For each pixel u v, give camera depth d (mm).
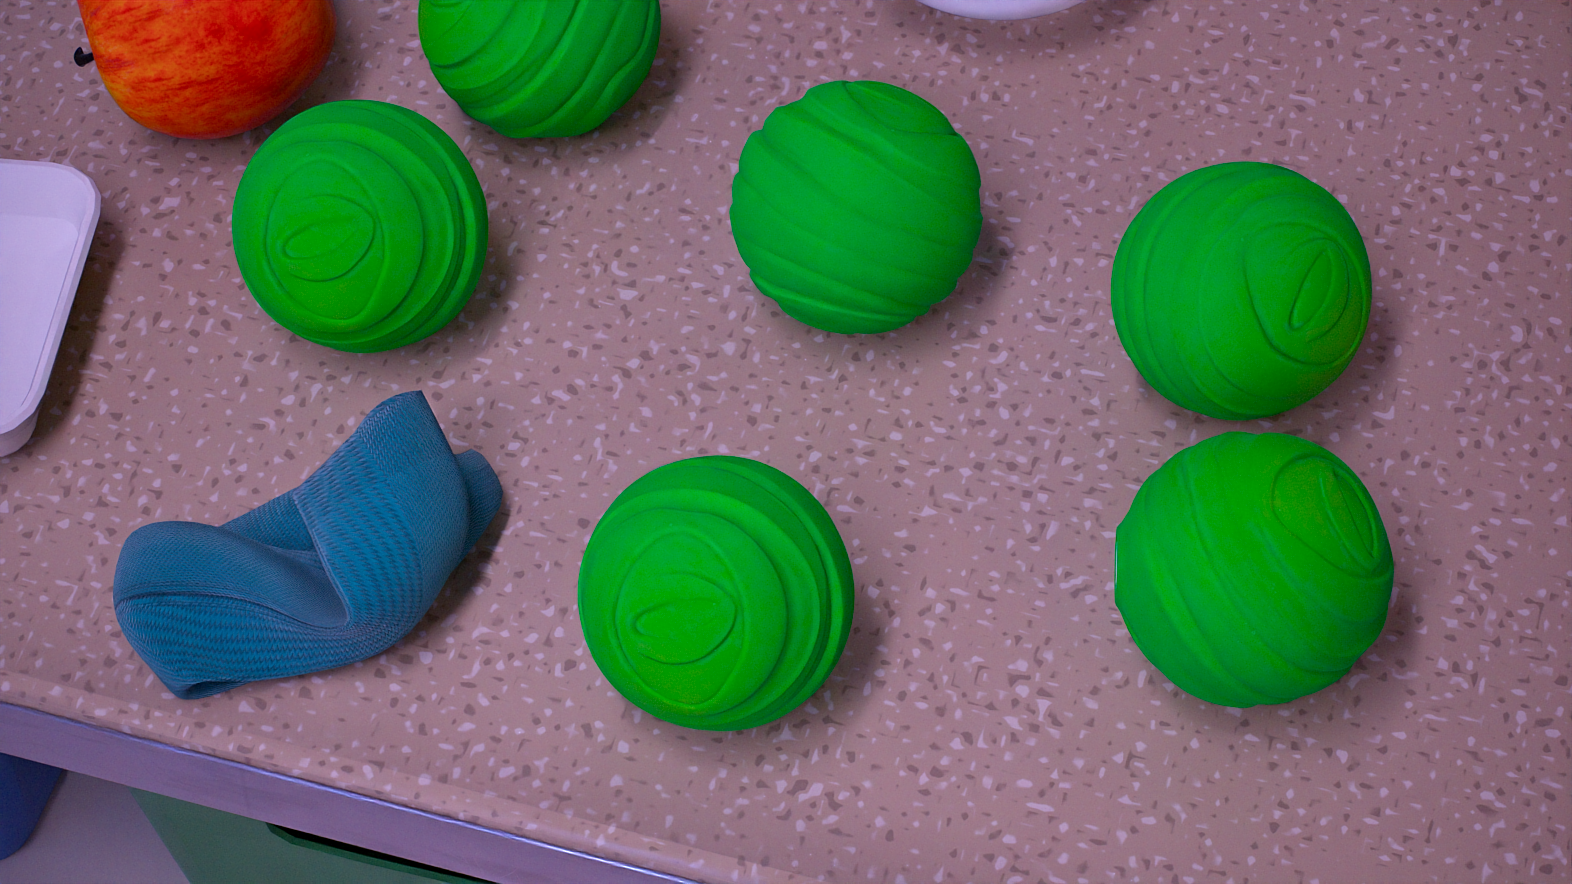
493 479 760
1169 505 702
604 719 738
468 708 740
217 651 736
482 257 780
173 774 750
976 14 830
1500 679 740
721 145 841
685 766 730
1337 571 692
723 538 690
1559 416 784
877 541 766
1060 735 733
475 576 762
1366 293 751
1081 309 806
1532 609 751
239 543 738
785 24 866
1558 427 782
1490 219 821
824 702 739
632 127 845
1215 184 749
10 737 760
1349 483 707
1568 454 777
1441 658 743
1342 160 834
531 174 836
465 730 737
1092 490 773
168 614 734
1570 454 777
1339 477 705
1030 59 857
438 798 726
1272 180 748
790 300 771
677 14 869
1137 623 710
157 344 805
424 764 732
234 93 804
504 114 808
